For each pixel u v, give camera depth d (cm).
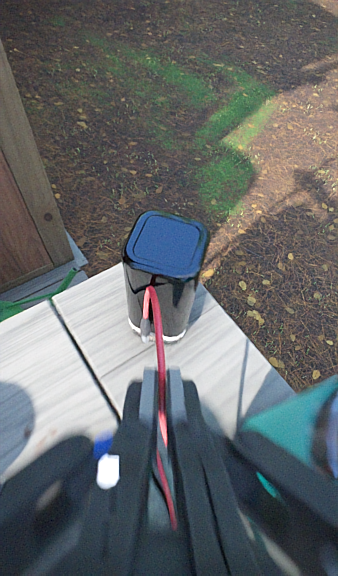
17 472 8.6
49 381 26.0
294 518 8.2
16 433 23.8
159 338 14.2
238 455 9.5
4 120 74.4
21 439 23.6
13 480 8.3
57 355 27.2
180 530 7.2
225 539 6.5
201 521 6.8
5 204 91.3
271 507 9.7
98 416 25.0
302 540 8.1
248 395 26.9
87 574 5.8
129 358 27.7
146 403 11.8
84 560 6.0
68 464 8.9
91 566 5.9
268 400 26.8
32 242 108.3
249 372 28.0
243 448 9.5
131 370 27.1
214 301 31.6
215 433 10.8
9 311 94.7
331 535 7.4
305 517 7.9
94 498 7.3
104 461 9.6
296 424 13.5
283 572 6.4
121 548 6.3
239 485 9.7
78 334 28.4
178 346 28.7
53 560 6.7
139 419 10.7
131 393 13.1
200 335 29.5
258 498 10.0
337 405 11.7
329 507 7.7
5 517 7.3
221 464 8.3
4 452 23.1
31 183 90.9
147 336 24.9
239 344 29.3
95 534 6.5
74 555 6.1
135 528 6.8
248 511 9.6
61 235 113.7
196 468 8.2
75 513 9.4
